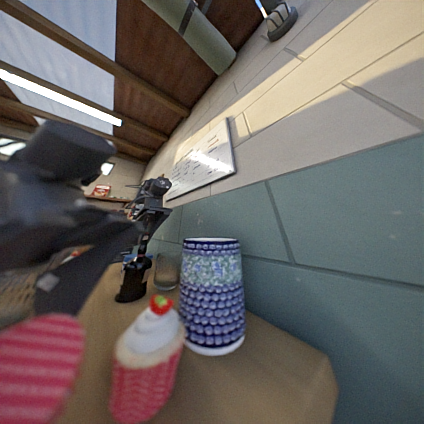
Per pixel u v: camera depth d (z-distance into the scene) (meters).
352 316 0.151
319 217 0.208
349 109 0.233
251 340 0.160
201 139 0.737
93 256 0.125
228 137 0.508
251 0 0.653
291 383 0.115
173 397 0.105
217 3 0.675
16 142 0.139
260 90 0.479
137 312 0.213
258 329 0.178
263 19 0.718
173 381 0.114
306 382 0.116
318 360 0.136
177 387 0.112
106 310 0.217
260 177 0.329
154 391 0.100
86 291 0.107
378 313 0.139
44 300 0.105
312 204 0.222
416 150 0.160
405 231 0.145
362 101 0.222
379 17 0.252
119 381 0.101
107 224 0.114
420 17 0.204
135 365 0.102
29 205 0.098
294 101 0.336
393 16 0.234
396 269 0.141
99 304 0.235
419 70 0.184
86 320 0.193
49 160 0.107
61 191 0.120
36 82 1.103
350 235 0.175
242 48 0.820
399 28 0.220
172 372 0.112
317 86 0.301
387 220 0.157
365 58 0.244
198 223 0.465
